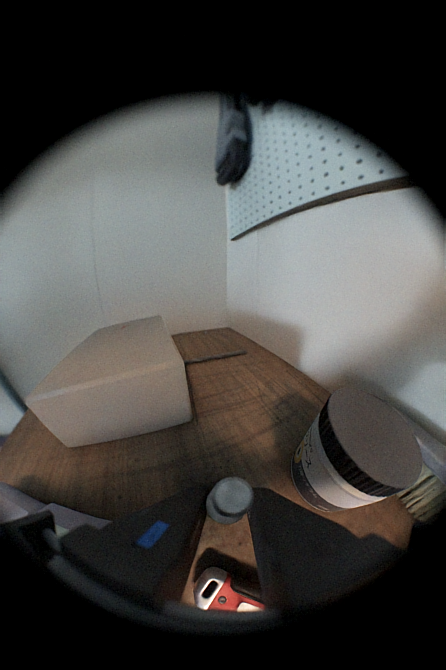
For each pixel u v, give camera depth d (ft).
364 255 0.286
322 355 0.664
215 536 0.189
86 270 0.881
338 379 0.582
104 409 0.343
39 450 0.275
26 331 0.770
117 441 0.420
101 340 0.612
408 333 0.220
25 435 0.296
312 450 0.245
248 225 0.784
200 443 0.447
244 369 0.858
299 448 0.330
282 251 0.696
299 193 0.337
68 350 1.147
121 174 0.465
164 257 1.145
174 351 0.441
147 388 0.377
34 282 0.626
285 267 0.731
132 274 1.113
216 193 0.881
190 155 0.521
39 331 0.869
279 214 0.520
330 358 0.616
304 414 0.524
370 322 0.368
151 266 1.146
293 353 0.883
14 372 0.809
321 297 0.577
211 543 0.173
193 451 0.419
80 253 0.764
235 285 1.371
